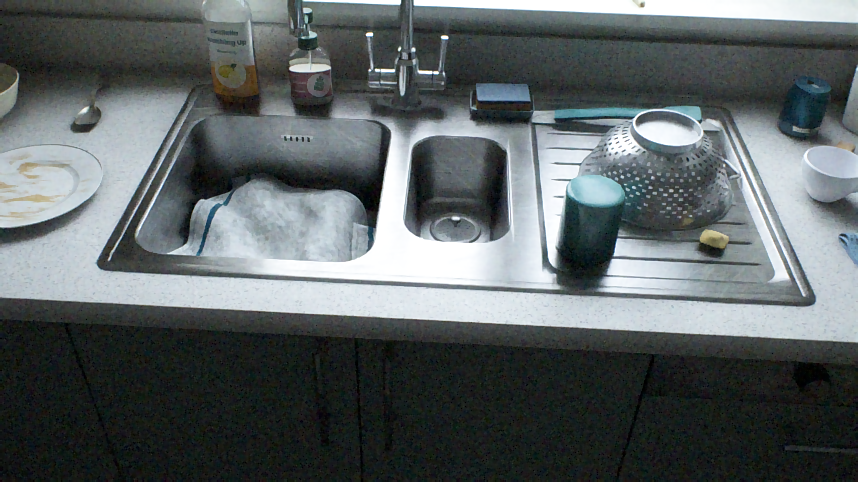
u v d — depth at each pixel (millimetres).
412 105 1396
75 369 1173
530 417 1184
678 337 1007
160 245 1216
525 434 1209
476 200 1401
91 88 1444
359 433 1235
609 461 1240
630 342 1017
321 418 1142
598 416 1174
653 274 1092
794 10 1391
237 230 1328
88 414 1238
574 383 1131
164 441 1271
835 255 1123
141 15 1443
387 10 1390
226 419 1227
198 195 1381
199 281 1060
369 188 1451
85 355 1152
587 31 1415
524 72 1450
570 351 1091
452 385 1149
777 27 1370
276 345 1116
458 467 1271
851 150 1305
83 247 1108
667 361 1090
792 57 1403
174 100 1417
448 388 1153
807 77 1343
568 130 1371
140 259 1088
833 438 1175
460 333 1024
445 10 1384
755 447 1198
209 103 1406
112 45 1462
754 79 1433
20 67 1497
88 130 1337
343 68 1465
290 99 1422
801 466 1221
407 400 1175
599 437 1204
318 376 1086
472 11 1383
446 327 1019
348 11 1395
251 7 1401
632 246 1137
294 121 1383
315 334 1040
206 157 1405
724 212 1194
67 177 1221
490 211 1382
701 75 1434
